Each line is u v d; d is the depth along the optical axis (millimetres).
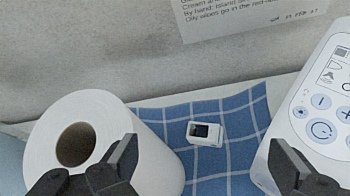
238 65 427
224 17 317
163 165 264
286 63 432
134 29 328
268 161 141
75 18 302
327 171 164
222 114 418
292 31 354
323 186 91
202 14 309
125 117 199
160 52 378
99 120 203
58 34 325
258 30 347
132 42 351
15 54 355
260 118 397
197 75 448
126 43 352
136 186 208
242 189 355
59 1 276
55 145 204
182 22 320
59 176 100
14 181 277
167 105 457
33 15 292
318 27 350
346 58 199
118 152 121
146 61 396
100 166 105
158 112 453
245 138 389
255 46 381
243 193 352
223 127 407
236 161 376
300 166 106
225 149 389
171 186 306
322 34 365
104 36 335
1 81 417
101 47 356
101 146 191
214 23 326
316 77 198
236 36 356
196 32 339
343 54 202
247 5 301
